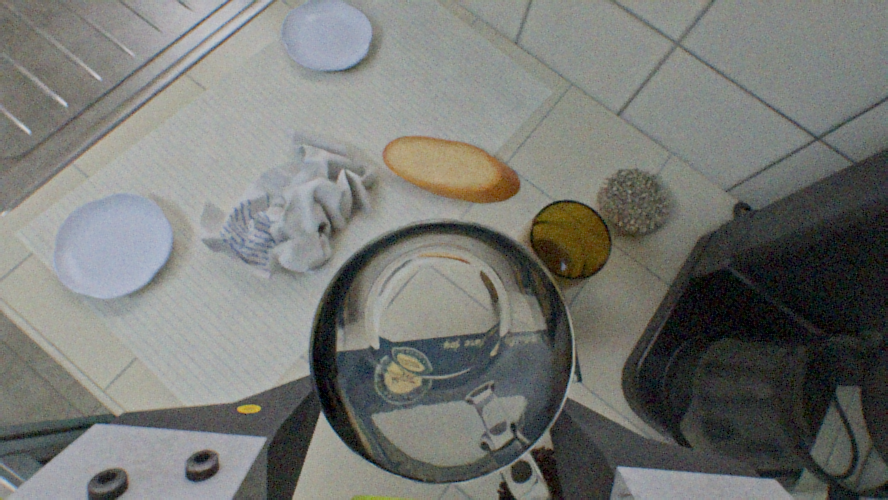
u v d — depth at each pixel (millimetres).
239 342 423
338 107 510
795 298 380
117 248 430
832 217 310
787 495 97
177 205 456
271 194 468
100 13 519
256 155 482
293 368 422
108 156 465
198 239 448
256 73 512
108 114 476
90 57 501
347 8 537
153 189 459
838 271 330
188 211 456
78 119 471
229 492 83
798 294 374
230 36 523
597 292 478
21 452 409
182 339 419
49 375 1193
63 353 405
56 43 498
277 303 438
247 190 460
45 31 505
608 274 486
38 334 408
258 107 500
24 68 487
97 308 419
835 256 321
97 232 433
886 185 282
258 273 425
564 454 136
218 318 428
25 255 427
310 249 426
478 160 486
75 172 456
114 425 97
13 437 425
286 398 125
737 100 441
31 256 427
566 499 130
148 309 423
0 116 469
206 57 512
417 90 529
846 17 337
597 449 112
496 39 565
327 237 454
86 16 513
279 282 444
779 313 408
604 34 478
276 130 493
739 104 443
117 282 420
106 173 458
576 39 505
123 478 80
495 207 495
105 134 470
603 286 481
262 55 520
